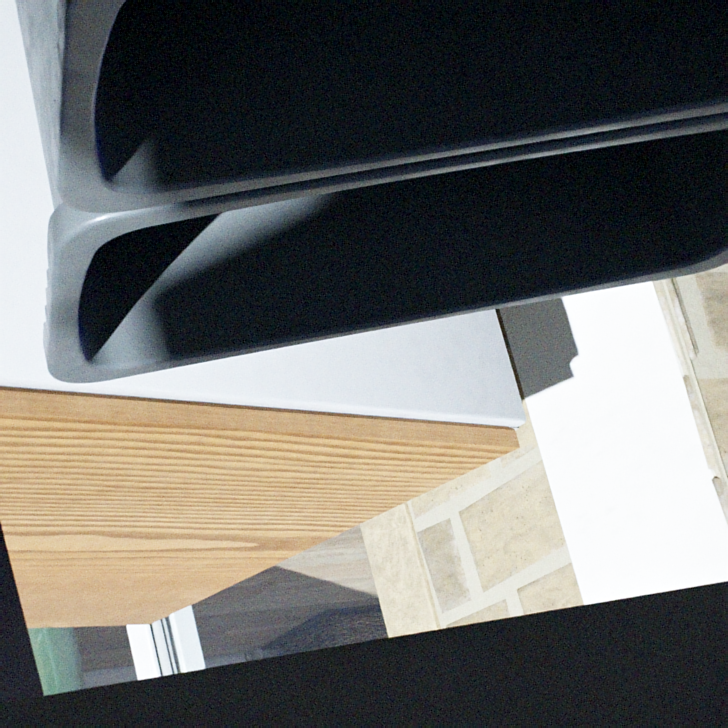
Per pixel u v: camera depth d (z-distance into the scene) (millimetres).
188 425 1902
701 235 1522
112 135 1169
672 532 2533
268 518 2282
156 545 2271
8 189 1823
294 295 1473
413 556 2941
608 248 1520
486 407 2213
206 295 1460
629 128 1263
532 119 1230
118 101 1181
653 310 2553
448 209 1515
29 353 1764
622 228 1526
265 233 1485
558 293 1508
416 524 2948
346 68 1220
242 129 1194
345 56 1223
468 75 1233
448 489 2887
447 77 1230
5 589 108
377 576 3010
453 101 1225
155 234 1468
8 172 1832
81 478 1973
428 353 2176
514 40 1245
